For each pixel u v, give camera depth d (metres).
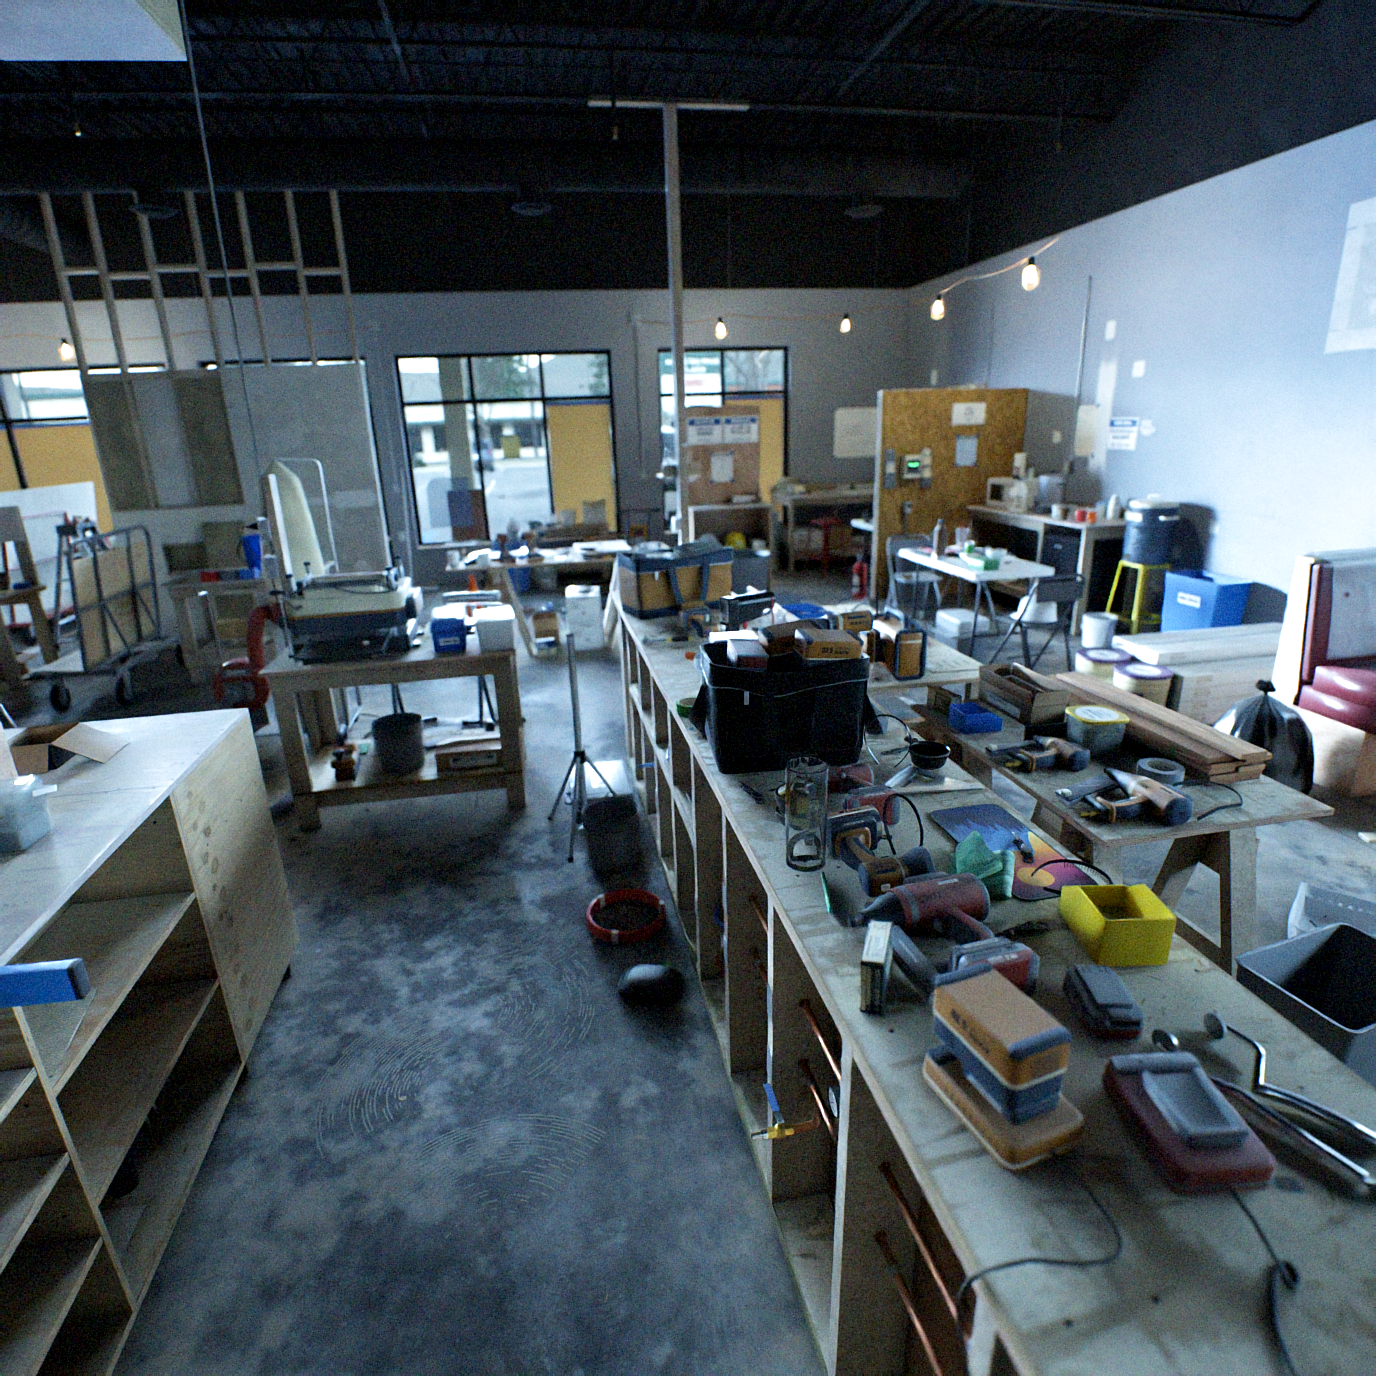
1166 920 1.180
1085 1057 1.040
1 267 8.142
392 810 3.947
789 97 6.833
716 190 6.667
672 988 2.565
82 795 1.898
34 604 5.947
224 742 2.291
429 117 6.955
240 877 2.313
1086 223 6.740
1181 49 5.587
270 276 8.631
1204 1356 0.695
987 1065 0.903
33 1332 1.306
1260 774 2.259
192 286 8.522
